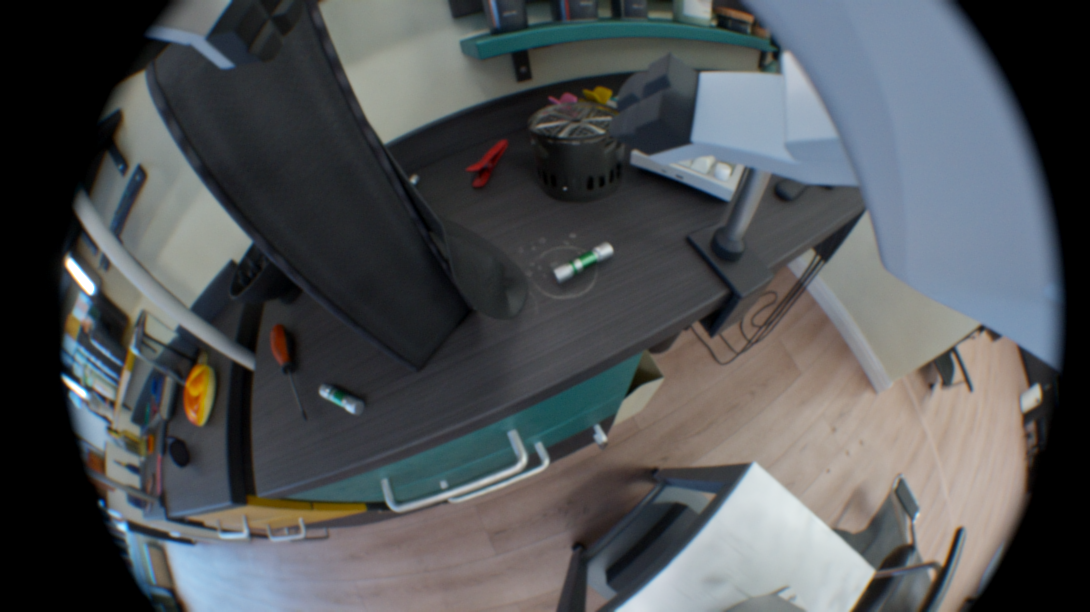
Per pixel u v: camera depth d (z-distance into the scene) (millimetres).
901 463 595
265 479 160
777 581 202
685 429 916
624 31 231
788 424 853
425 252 158
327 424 191
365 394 204
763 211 265
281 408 200
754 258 225
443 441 200
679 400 971
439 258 168
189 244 195
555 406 255
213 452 167
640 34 238
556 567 720
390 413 194
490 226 283
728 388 965
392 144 321
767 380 954
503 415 206
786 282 1161
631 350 214
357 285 126
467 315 232
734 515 270
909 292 570
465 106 344
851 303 894
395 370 213
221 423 190
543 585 687
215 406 203
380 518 615
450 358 214
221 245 250
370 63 225
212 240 231
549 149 240
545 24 240
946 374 578
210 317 289
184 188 139
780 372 960
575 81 360
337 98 71
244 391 252
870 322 808
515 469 244
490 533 794
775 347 1015
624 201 283
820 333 1009
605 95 331
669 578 242
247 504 166
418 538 780
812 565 197
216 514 151
